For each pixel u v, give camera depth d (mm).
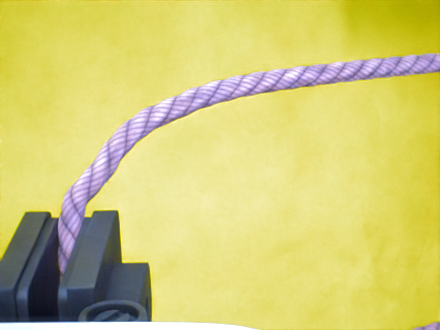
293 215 503
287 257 504
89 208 441
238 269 488
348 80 261
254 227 491
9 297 189
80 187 222
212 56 467
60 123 429
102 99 438
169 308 469
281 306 505
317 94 503
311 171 507
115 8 437
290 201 501
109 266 209
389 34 525
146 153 453
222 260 483
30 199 425
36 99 422
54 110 427
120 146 225
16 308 191
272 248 498
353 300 532
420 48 538
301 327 514
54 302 217
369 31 518
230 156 479
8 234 421
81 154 436
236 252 487
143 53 447
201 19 461
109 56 438
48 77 423
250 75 244
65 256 219
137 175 452
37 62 420
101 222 216
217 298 483
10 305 189
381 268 540
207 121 469
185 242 470
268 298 500
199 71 464
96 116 438
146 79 449
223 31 469
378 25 520
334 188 516
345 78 259
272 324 504
